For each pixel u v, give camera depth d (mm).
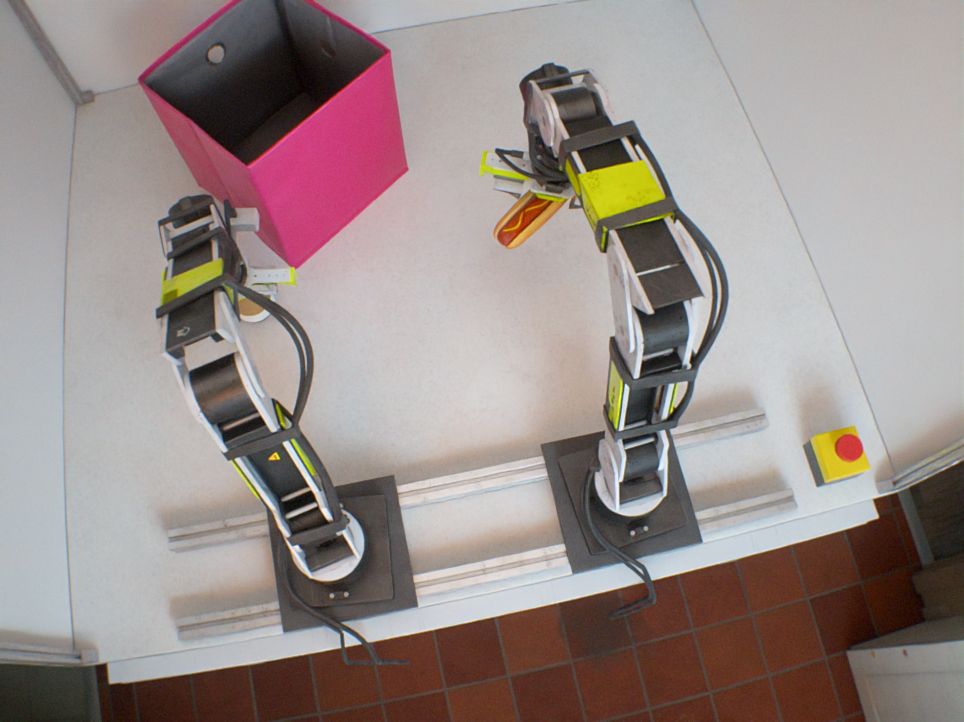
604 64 1396
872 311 1084
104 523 1077
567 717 1748
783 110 1215
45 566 986
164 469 1109
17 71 1137
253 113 1286
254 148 1312
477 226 1262
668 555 1062
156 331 1194
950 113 819
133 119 1362
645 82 1380
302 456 806
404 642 1817
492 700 1765
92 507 1086
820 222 1181
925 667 1393
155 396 1152
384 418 1138
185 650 1019
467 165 1309
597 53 1407
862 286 1098
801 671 1777
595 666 1792
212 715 1745
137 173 1314
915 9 829
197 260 813
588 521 997
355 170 1179
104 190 1301
